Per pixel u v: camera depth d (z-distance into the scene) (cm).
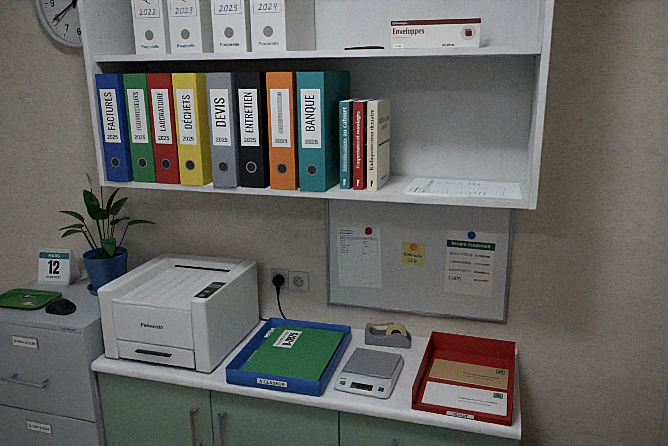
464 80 164.0
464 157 169.7
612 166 160.4
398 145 174.4
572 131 161.0
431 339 177.7
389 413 150.1
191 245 207.5
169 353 169.8
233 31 152.9
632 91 154.1
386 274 187.4
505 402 151.6
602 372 176.4
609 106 156.7
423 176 174.3
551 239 170.4
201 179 163.4
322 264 194.3
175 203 204.8
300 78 147.3
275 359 169.9
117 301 170.4
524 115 161.9
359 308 194.6
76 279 212.1
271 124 153.3
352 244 188.0
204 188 164.4
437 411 147.8
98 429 183.2
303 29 162.3
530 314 178.1
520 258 174.5
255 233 198.6
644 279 165.8
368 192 152.5
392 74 169.4
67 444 188.0
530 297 176.7
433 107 168.5
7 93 213.4
